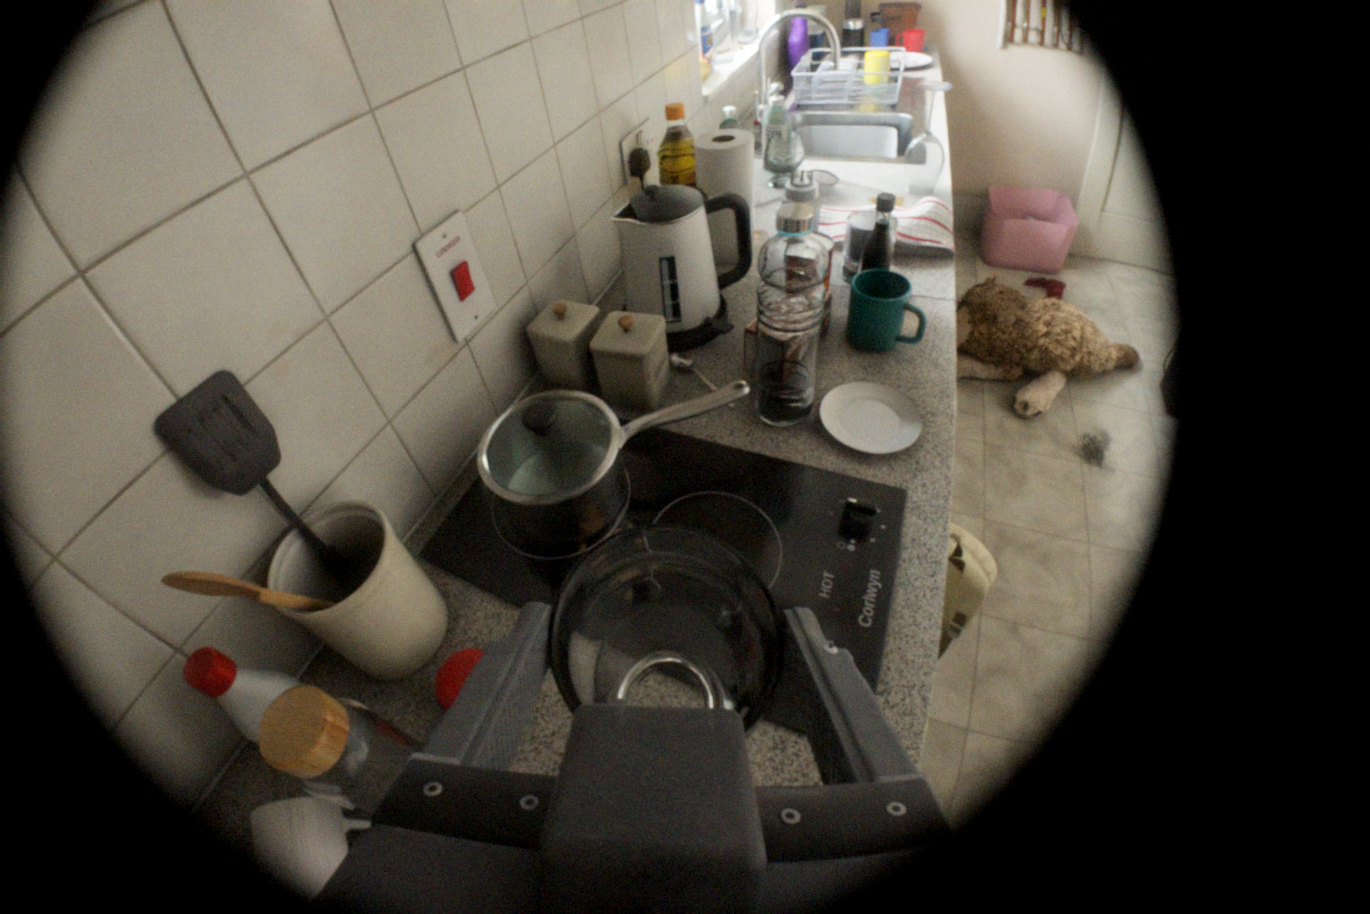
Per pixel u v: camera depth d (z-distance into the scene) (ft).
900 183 3.692
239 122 1.320
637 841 0.209
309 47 1.441
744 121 5.328
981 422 5.404
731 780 0.242
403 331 1.976
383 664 1.625
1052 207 7.276
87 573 1.145
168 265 1.238
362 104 1.640
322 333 1.678
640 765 0.258
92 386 1.124
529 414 1.875
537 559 1.959
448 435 2.301
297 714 0.950
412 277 1.967
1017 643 3.706
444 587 1.962
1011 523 4.483
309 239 1.578
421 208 1.944
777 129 3.971
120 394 1.185
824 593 1.643
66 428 1.081
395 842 0.272
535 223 2.580
